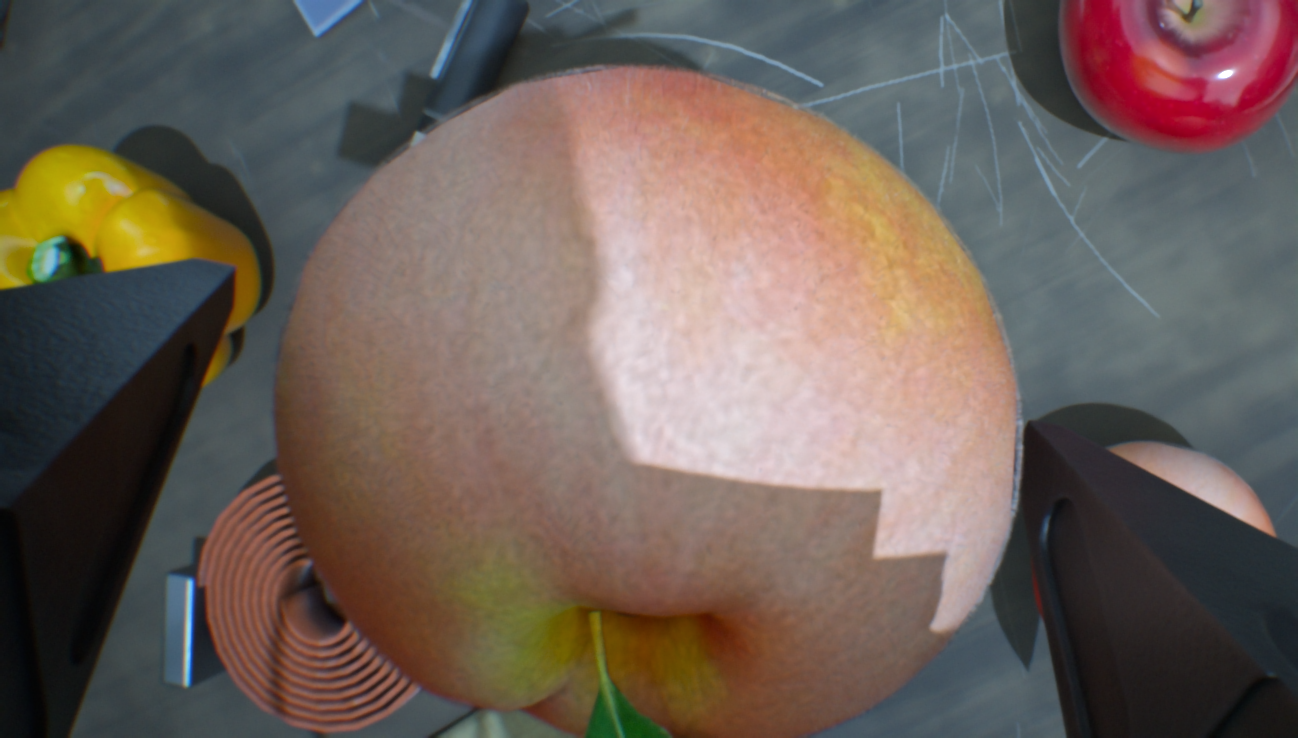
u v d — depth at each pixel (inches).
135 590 15.77
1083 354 15.19
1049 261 15.29
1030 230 15.33
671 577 3.65
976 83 15.49
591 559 3.64
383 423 3.66
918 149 15.48
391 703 15.00
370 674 15.36
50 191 12.98
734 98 4.37
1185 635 3.76
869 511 3.88
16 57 16.43
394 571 3.76
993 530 4.39
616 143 3.95
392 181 4.17
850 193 4.21
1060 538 4.76
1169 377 15.10
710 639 4.09
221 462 15.81
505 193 3.81
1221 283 15.14
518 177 3.84
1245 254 15.14
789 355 3.73
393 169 4.35
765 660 3.94
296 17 16.15
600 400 3.55
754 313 3.71
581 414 3.54
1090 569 4.48
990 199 15.38
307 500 3.96
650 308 3.60
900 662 4.28
